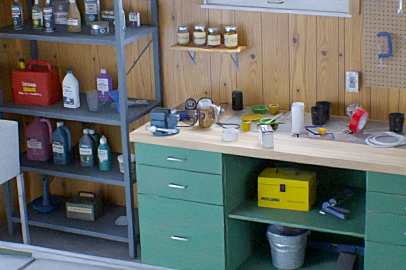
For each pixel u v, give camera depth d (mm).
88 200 6483
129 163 6041
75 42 5950
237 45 5991
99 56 6457
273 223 5480
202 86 6186
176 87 6270
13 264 4037
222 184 5517
